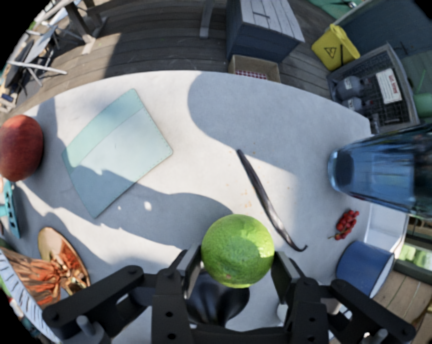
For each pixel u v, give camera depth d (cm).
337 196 17.1
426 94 34.4
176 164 11.7
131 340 10.3
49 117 7.1
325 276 18.1
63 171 8.5
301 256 16.0
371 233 49.5
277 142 14.0
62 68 53.3
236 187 13.2
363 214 19.8
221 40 96.3
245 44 78.3
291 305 5.9
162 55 85.2
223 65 98.9
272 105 13.7
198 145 12.1
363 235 20.6
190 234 12.3
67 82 60.1
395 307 18.4
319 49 115.6
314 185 15.7
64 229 8.6
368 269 13.0
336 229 17.6
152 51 82.3
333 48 101.3
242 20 56.5
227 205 13.1
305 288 5.6
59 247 7.9
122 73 77.9
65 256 8.1
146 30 76.8
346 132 17.2
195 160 12.1
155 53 83.3
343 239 18.4
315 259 16.8
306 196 15.4
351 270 15.5
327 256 17.6
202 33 87.2
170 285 5.3
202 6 86.6
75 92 8.0
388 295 26.0
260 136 13.5
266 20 59.5
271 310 15.7
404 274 29.9
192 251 9.1
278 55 87.9
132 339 10.4
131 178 10.5
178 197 11.9
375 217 52.9
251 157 13.4
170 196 11.7
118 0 34.0
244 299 13.5
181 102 11.4
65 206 8.7
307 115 15.0
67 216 8.7
